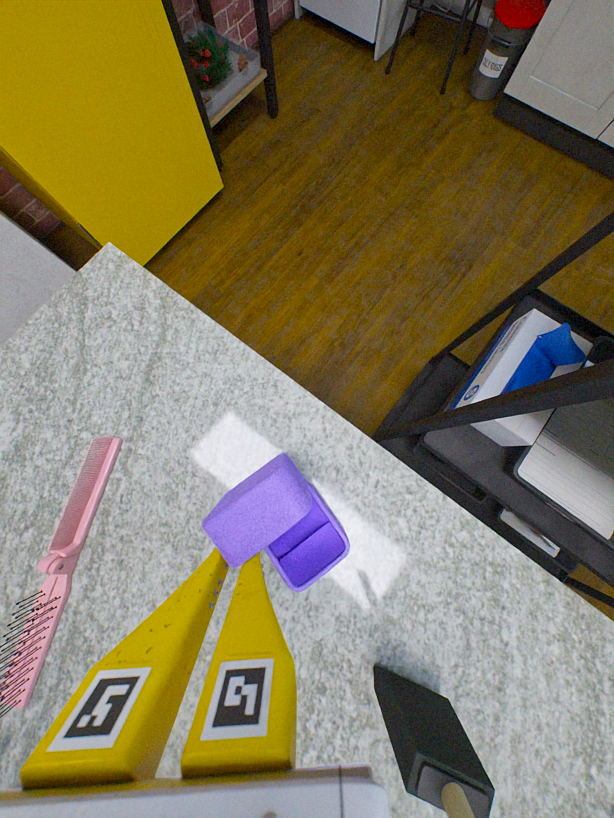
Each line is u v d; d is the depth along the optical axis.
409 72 1.338
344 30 1.403
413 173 1.222
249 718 0.071
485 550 0.200
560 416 0.499
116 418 0.224
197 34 1.172
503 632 0.189
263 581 0.120
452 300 1.098
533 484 0.477
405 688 0.168
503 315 1.081
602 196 1.179
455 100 1.298
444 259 1.135
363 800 0.056
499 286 1.106
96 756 0.067
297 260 1.147
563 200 1.179
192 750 0.067
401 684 0.170
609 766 0.174
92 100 0.701
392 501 0.208
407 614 0.193
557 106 1.106
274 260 1.150
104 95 0.713
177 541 0.205
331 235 1.168
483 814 0.121
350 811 0.055
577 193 1.184
